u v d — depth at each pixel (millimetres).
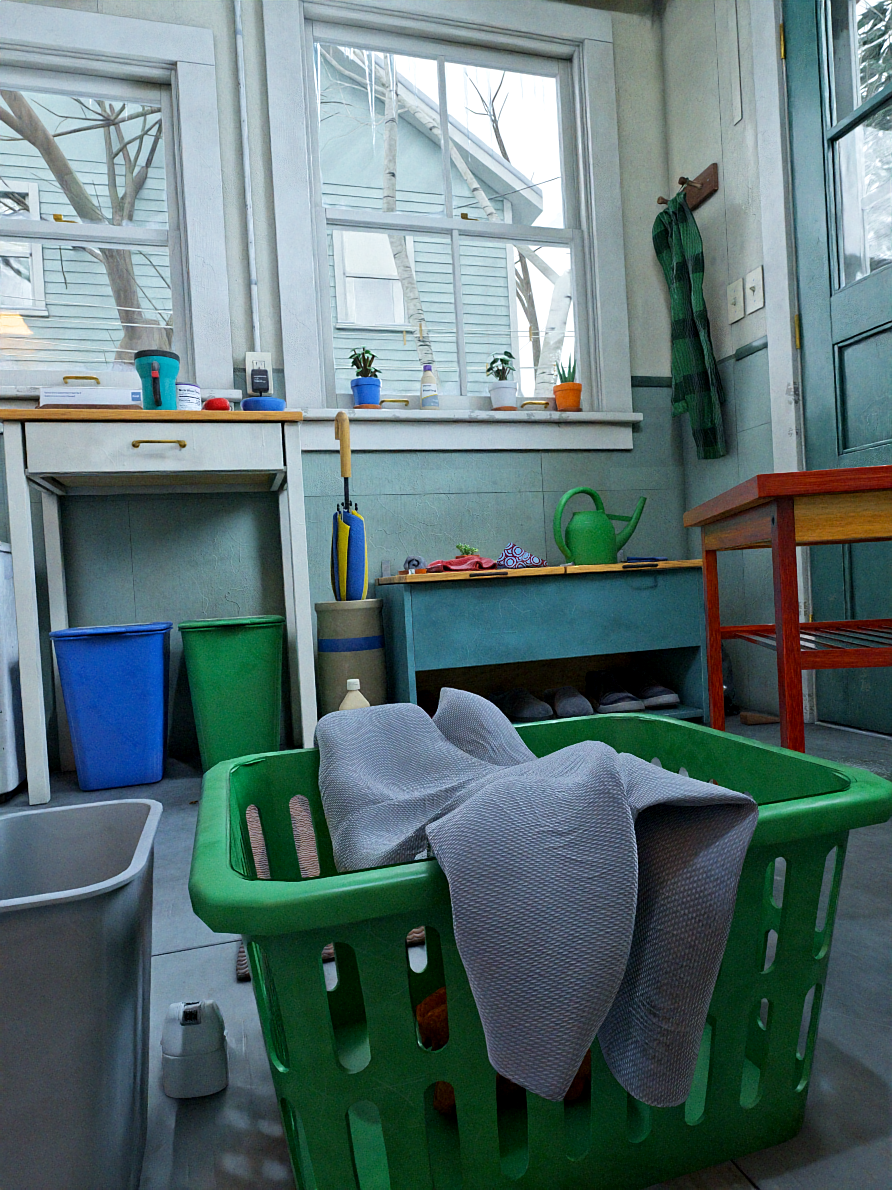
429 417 2232
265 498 2145
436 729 767
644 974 441
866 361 1823
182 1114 628
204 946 935
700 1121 533
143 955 553
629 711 2055
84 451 1660
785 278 2009
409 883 418
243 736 1822
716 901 424
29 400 1955
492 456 2342
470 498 2322
